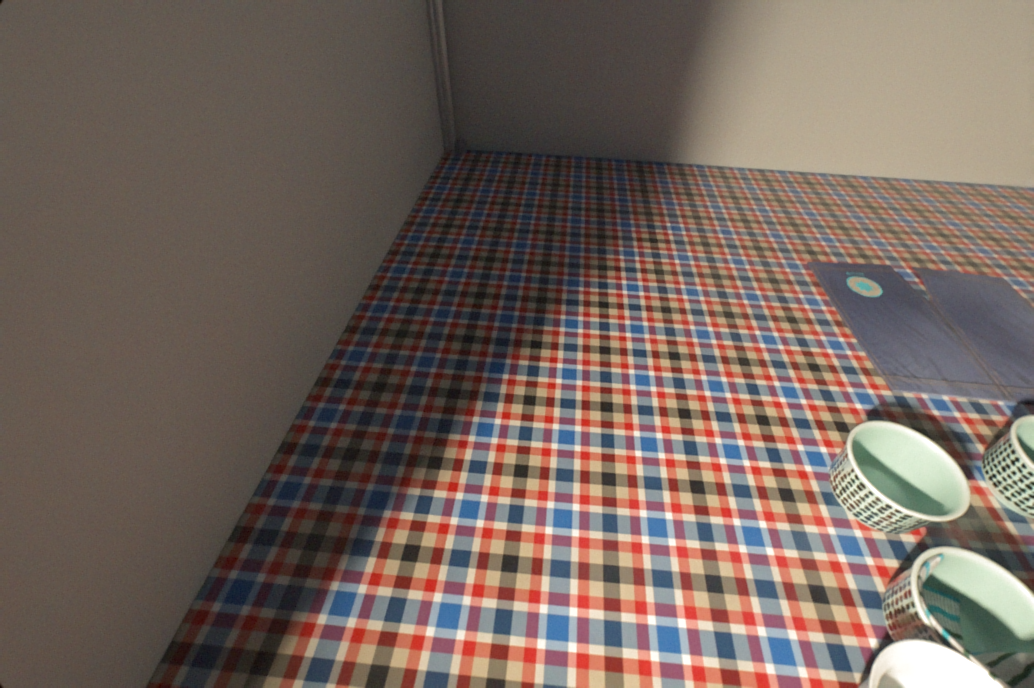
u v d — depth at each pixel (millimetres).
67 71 202
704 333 506
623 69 723
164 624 282
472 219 666
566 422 417
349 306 502
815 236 660
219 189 298
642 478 379
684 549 338
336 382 443
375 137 532
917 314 536
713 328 513
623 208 702
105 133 222
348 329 496
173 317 270
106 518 238
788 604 313
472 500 362
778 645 296
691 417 425
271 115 344
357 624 298
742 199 735
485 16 687
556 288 556
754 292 562
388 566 324
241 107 312
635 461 390
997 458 363
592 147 819
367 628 297
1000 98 703
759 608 311
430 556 330
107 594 242
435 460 386
